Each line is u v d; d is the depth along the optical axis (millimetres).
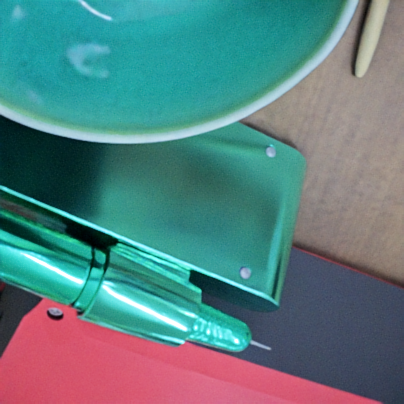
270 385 319
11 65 247
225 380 317
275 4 247
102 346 306
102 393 325
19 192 277
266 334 326
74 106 247
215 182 310
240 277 301
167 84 253
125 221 290
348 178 347
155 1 268
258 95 235
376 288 372
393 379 340
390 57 308
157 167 302
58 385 323
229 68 248
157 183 300
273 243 312
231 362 312
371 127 330
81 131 243
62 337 304
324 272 364
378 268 381
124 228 289
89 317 280
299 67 227
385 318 362
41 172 283
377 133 332
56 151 288
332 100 322
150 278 284
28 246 271
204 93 247
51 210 280
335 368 330
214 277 298
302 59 228
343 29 217
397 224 363
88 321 283
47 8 262
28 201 278
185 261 294
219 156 314
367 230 366
